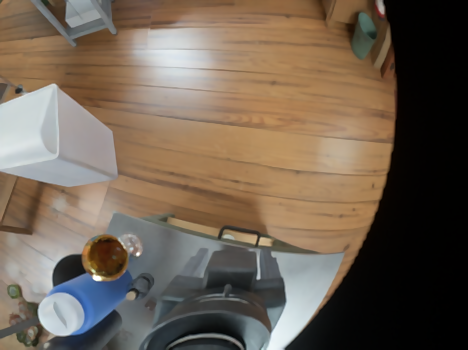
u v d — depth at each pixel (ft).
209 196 3.082
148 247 1.275
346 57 2.127
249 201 2.667
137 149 4.138
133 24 5.434
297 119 2.618
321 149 2.159
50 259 4.045
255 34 3.575
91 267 1.048
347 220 1.261
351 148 1.704
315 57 2.650
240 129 3.202
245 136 3.108
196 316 0.193
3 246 4.756
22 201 5.042
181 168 3.542
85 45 6.042
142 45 5.038
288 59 3.011
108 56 5.455
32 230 4.567
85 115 3.651
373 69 1.509
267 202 2.478
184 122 3.839
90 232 3.907
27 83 6.692
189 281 0.360
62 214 4.379
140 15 5.428
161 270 1.156
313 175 2.119
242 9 3.907
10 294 3.997
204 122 3.625
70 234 4.092
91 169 3.307
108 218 3.856
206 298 0.241
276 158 2.651
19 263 4.342
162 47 4.722
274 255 0.791
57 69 6.240
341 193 1.596
